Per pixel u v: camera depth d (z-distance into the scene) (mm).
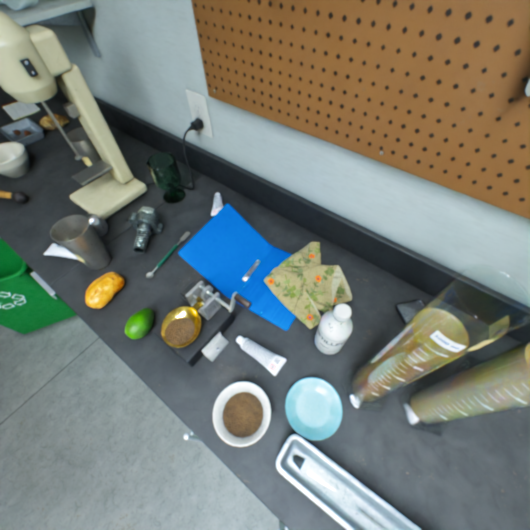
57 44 627
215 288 755
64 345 1608
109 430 1361
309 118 598
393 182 603
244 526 1155
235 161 894
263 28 530
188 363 602
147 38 768
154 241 853
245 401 574
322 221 798
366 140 553
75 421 1386
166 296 744
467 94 410
